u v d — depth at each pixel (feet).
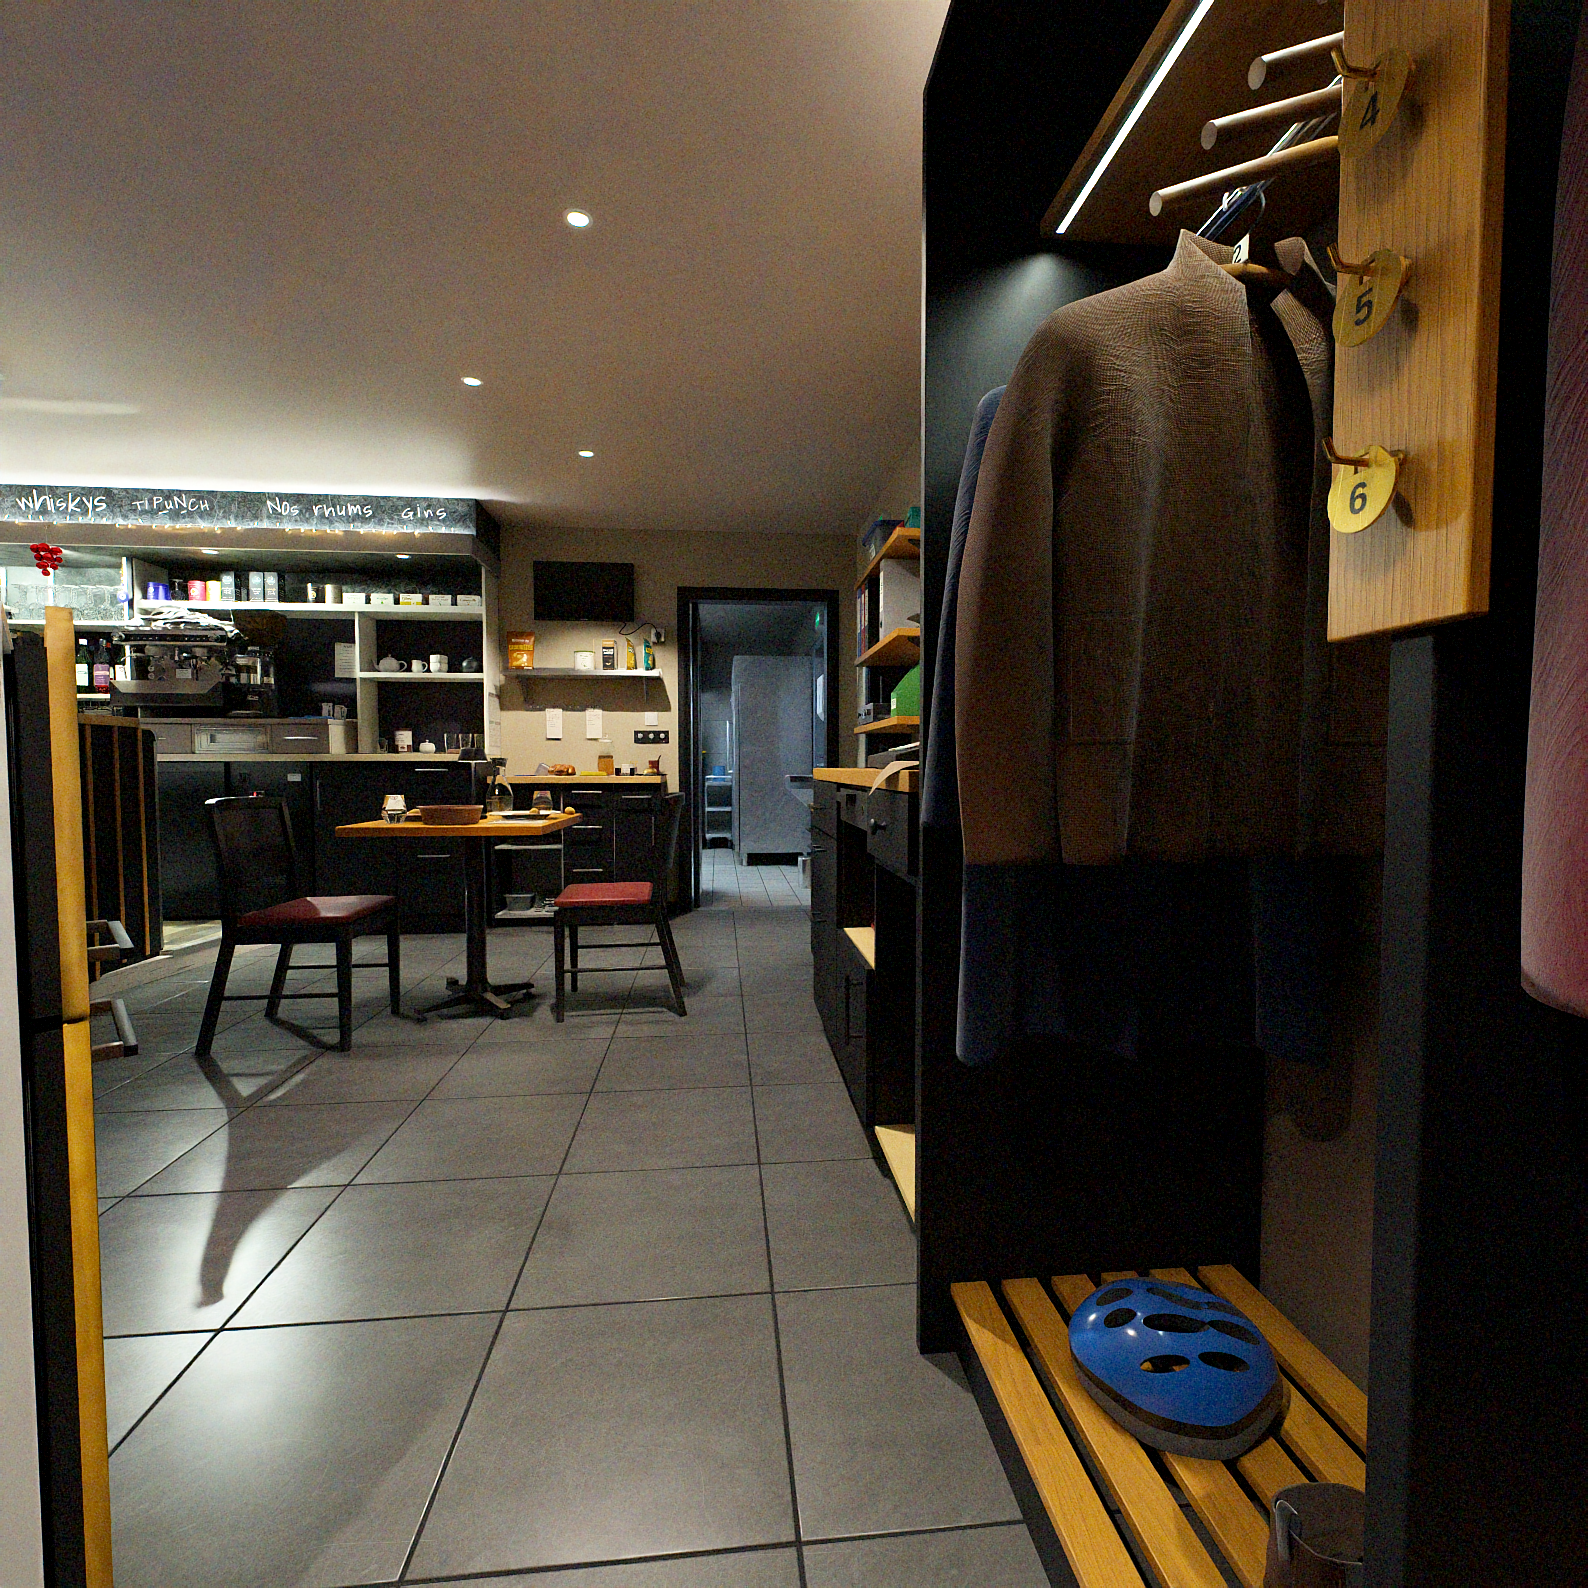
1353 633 1.241
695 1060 8.288
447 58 5.472
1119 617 2.709
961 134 3.886
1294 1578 2.151
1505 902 1.170
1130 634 2.724
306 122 6.014
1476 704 1.152
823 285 8.064
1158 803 2.919
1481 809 1.160
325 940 8.515
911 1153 5.516
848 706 16.927
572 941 10.776
